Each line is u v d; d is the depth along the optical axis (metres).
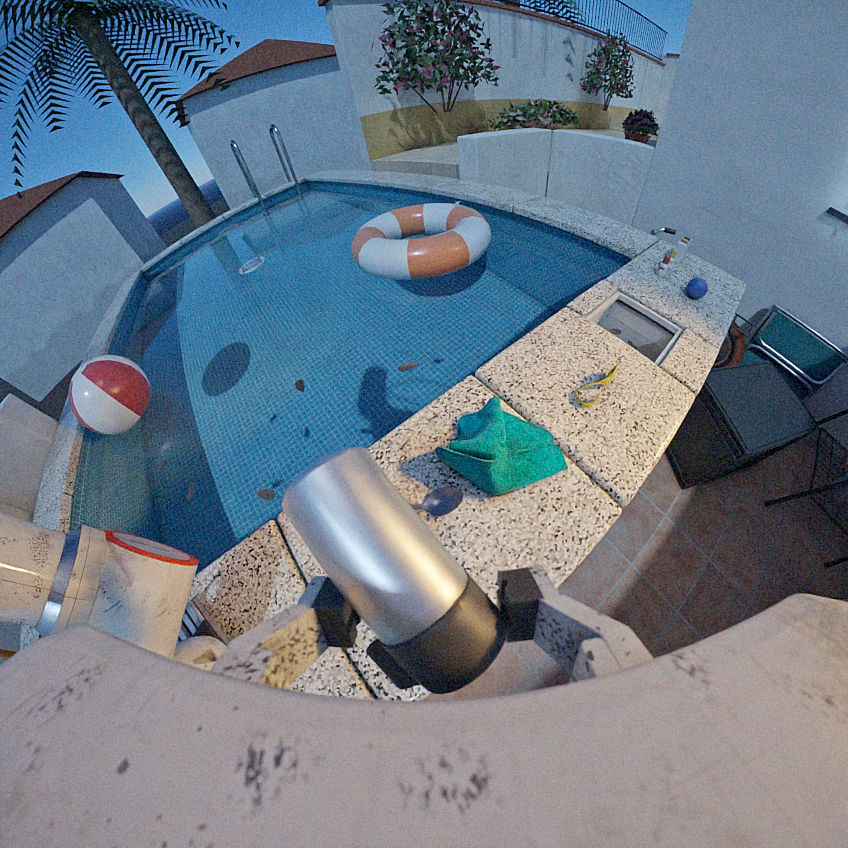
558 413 0.460
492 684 0.787
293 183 2.413
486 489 0.395
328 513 0.067
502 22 1.991
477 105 2.873
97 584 0.147
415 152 2.779
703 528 0.908
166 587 0.201
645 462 0.386
